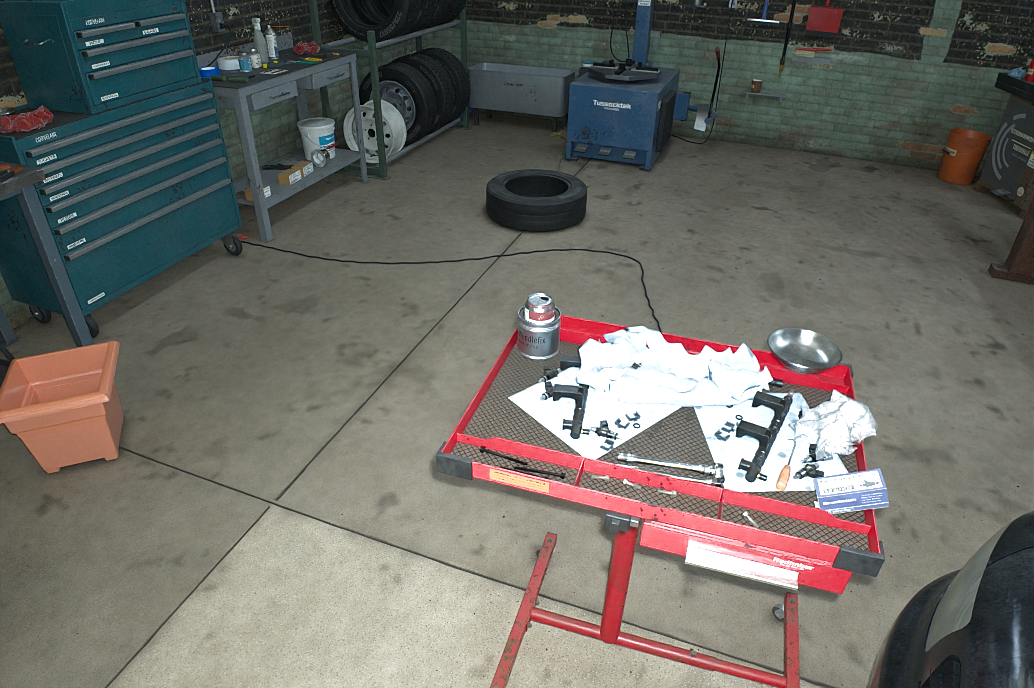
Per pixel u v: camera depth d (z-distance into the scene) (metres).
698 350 1.481
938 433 2.527
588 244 3.931
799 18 5.104
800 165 5.284
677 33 5.491
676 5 5.383
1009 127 4.520
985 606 1.023
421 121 5.117
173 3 2.973
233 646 1.752
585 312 3.266
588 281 3.539
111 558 1.981
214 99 3.317
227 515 2.141
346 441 2.455
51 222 2.640
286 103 4.569
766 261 3.781
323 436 2.476
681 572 1.982
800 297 3.429
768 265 3.738
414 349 2.976
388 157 4.974
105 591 1.881
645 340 1.406
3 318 2.913
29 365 2.321
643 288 3.483
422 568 1.984
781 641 1.787
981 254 3.933
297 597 1.888
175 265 3.646
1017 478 2.317
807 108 5.425
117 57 2.772
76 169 2.694
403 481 2.288
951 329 3.185
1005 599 1.011
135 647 1.737
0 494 2.185
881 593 1.915
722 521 1.028
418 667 1.717
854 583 1.946
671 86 5.223
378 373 2.817
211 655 1.727
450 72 5.476
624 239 3.999
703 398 1.292
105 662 1.696
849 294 3.467
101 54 2.698
